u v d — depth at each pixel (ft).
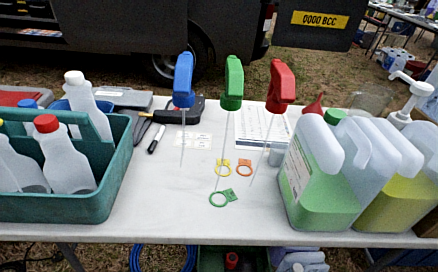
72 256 2.542
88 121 1.596
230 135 2.653
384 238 1.830
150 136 2.507
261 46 7.506
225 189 2.053
